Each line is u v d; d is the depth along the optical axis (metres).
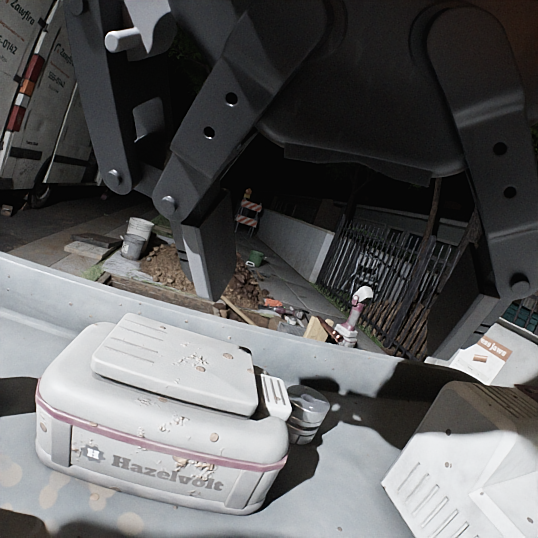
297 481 0.160
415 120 0.050
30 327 0.198
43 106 2.670
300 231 6.763
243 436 0.117
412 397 0.312
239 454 0.114
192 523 0.113
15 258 0.196
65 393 0.101
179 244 0.102
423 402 0.317
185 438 0.110
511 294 0.067
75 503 0.097
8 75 1.929
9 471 0.094
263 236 9.639
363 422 0.246
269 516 0.130
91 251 2.712
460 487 0.117
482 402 0.130
